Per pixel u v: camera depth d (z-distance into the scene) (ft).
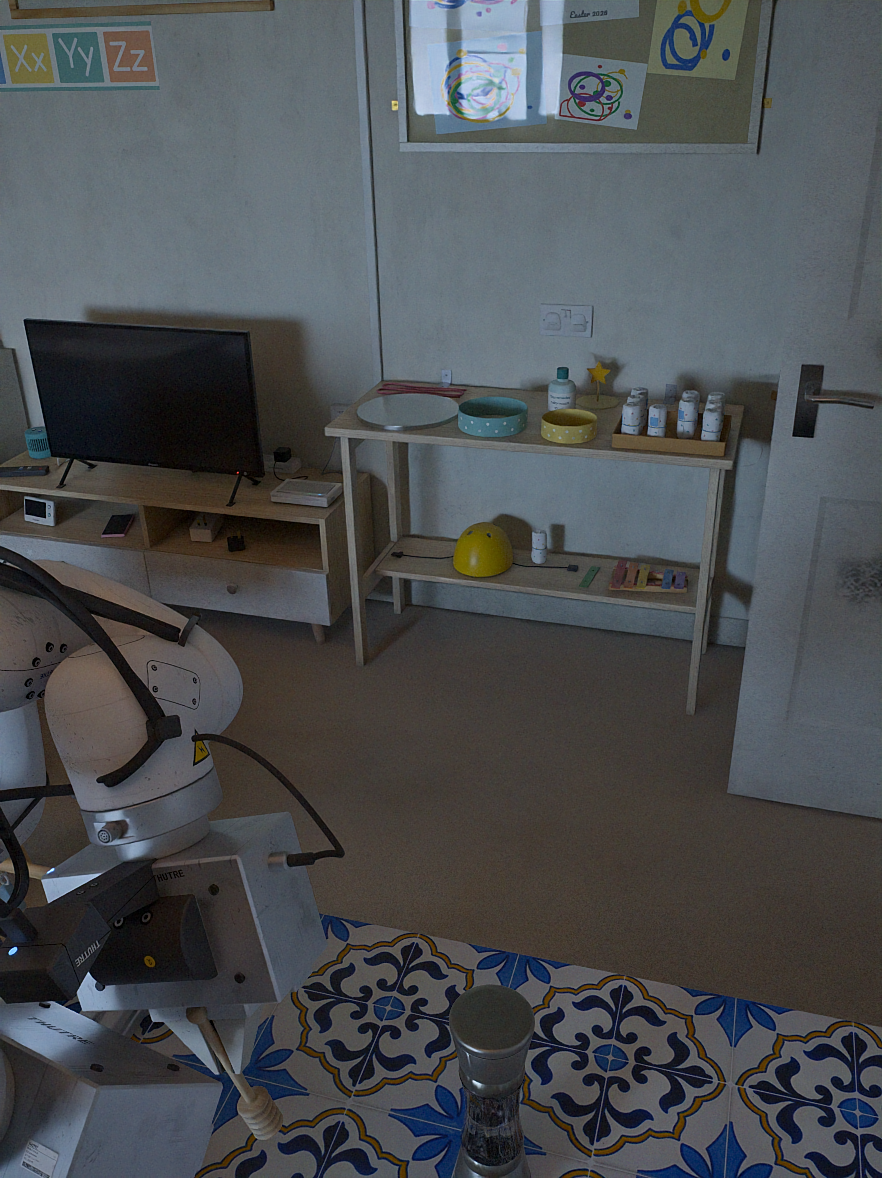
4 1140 1.537
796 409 7.064
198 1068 3.291
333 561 10.351
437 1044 3.346
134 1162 1.570
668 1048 3.311
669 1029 3.373
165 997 1.994
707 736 9.353
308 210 10.003
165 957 1.881
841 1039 3.324
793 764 8.312
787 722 8.161
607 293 9.527
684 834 8.241
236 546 10.676
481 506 10.865
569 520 10.643
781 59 8.321
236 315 10.716
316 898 7.736
